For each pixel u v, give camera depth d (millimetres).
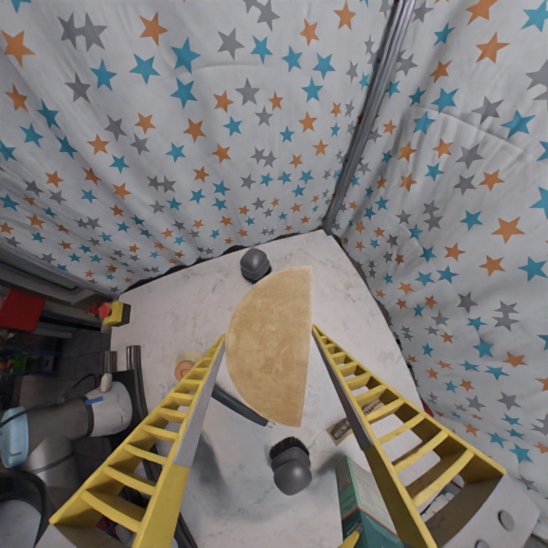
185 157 155
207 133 135
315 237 446
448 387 133
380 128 152
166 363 236
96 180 94
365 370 54
